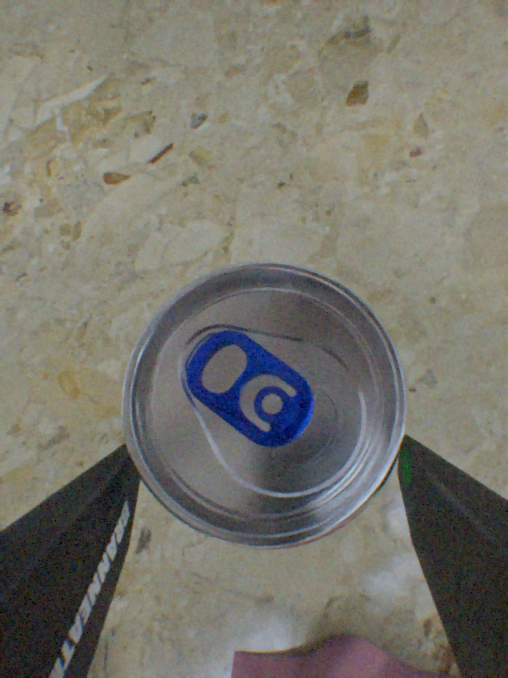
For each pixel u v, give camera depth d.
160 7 0.328
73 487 0.101
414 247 0.280
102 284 0.288
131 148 0.307
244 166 0.298
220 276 0.115
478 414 0.258
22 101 0.320
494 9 0.310
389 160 0.293
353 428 0.109
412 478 0.112
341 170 0.293
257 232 0.289
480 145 0.291
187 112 0.309
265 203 0.292
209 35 0.321
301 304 0.116
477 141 0.291
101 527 0.101
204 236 0.290
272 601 0.245
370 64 0.308
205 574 0.250
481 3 0.312
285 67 0.312
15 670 0.075
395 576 0.244
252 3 0.324
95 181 0.303
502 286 0.272
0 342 0.285
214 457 0.109
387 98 0.302
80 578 0.093
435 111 0.298
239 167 0.299
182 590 0.249
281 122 0.303
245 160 0.299
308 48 0.313
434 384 0.263
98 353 0.279
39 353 0.282
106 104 0.315
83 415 0.272
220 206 0.294
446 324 0.269
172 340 0.116
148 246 0.291
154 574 0.252
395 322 0.271
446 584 0.099
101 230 0.296
